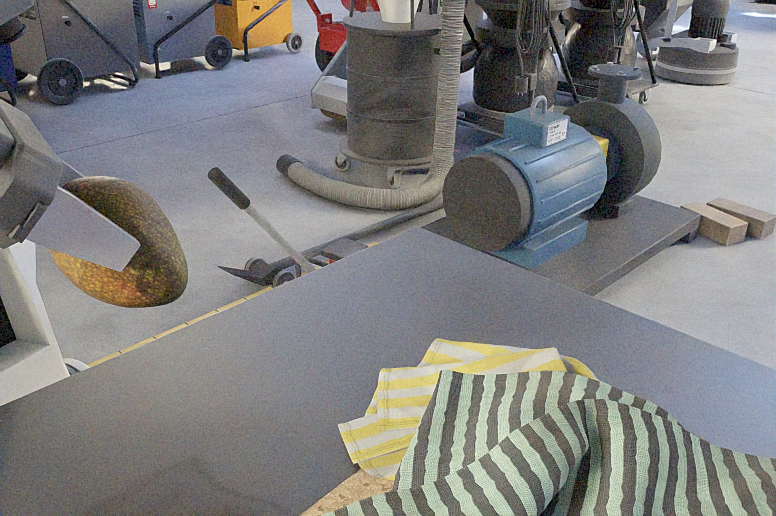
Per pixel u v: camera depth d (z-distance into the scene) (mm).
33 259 731
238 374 564
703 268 2481
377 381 559
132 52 4315
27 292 726
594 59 3929
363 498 450
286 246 1781
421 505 436
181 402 533
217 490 458
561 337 615
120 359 578
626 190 2533
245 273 2231
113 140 3547
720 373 574
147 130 3683
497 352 576
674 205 2950
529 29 3344
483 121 3397
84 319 2145
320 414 524
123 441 496
